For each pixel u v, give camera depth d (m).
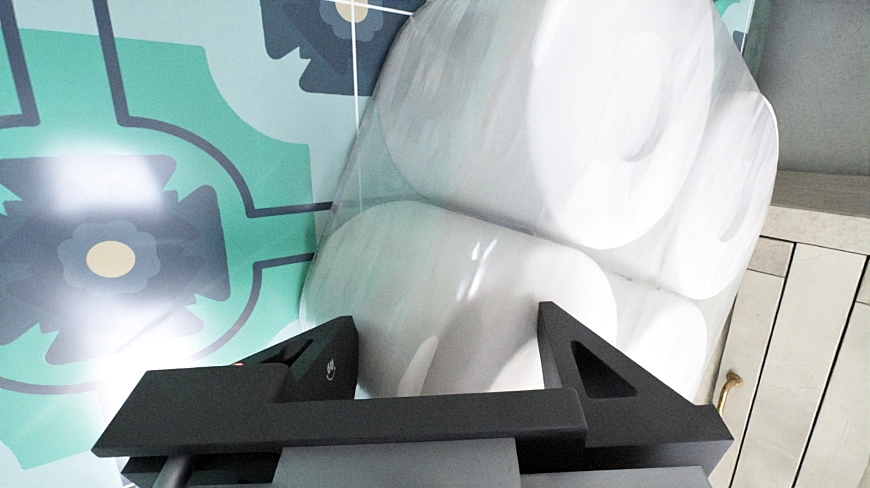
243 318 0.173
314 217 0.180
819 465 0.478
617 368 0.097
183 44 0.139
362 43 0.174
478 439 0.065
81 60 0.126
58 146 0.128
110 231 0.140
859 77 0.733
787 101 0.825
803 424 0.486
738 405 0.545
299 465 0.064
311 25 0.161
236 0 0.145
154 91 0.138
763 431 0.524
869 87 0.724
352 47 0.172
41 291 0.133
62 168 0.129
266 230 0.170
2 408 0.134
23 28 0.117
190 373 0.079
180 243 0.153
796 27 0.796
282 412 0.070
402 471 0.062
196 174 0.151
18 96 0.120
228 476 0.075
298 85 0.164
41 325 0.135
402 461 0.063
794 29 0.799
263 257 0.172
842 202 0.493
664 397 0.089
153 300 0.152
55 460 0.146
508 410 0.065
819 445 0.476
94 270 0.140
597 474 0.063
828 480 0.473
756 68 0.812
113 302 0.145
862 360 0.432
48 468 0.146
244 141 0.157
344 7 0.167
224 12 0.144
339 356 0.110
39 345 0.136
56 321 0.137
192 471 0.071
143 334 0.153
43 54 0.121
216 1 0.142
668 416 0.086
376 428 0.066
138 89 0.135
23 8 0.116
